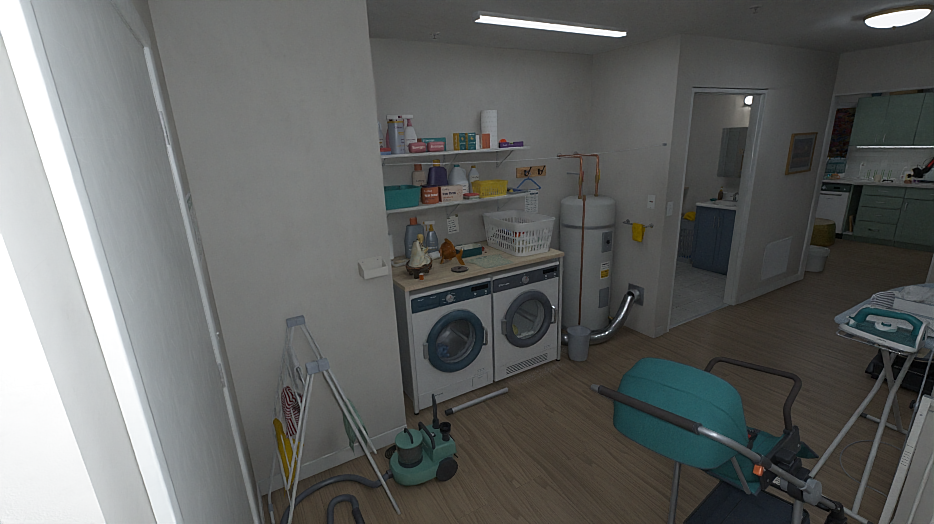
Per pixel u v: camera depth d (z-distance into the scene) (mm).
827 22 2928
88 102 480
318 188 2037
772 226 4377
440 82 3110
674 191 3427
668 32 3024
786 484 1444
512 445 2521
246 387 2079
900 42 3823
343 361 2306
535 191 3784
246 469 1539
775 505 1747
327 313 2200
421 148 2898
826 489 2127
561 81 3656
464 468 2362
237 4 1718
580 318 3818
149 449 392
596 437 2557
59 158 317
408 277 2742
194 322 1027
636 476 2257
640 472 2282
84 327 334
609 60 3623
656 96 3307
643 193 3565
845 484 2151
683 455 1266
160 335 609
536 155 3701
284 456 1918
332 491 2245
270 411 2166
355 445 2451
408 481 2186
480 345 2931
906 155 6177
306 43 1873
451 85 3158
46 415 269
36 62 300
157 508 407
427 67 3035
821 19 2834
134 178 653
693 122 5696
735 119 5237
